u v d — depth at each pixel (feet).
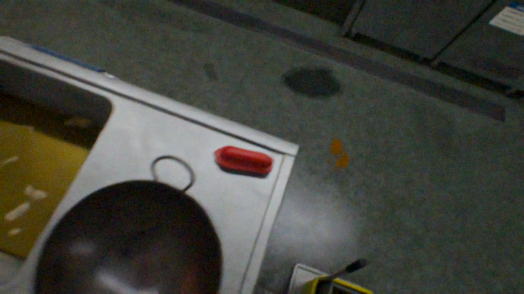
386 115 6.489
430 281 5.397
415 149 6.288
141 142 2.726
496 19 5.460
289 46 6.808
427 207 5.876
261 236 2.529
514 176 6.355
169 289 2.309
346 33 7.141
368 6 6.077
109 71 6.046
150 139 2.746
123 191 2.261
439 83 6.967
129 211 2.364
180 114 2.820
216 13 6.894
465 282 5.467
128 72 6.090
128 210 2.358
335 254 5.356
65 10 6.412
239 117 6.047
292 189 5.669
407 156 6.208
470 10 5.490
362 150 6.130
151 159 2.684
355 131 6.261
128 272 2.351
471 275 5.524
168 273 2.370
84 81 2.834
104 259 2.308
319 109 6.337
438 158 6.281
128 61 6.176
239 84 6.309
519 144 6.651
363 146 6.164
